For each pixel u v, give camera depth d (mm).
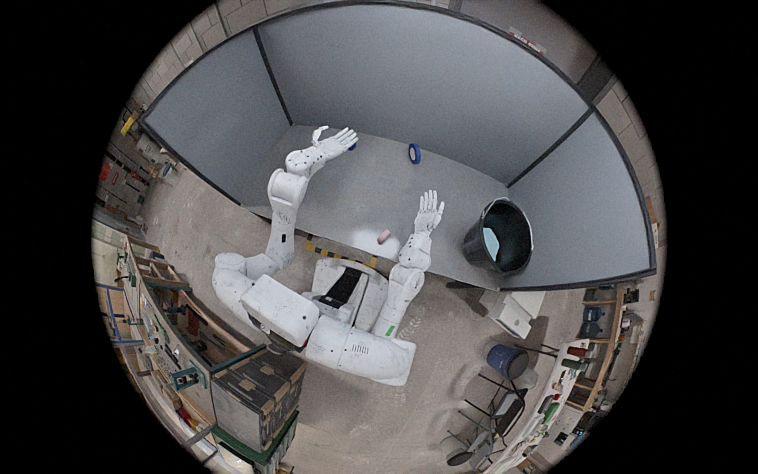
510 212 705
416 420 1162
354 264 1242
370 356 271
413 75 565
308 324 235
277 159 989
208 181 582
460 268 862
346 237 879
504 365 1040
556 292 1537
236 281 299
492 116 609
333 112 914
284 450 557
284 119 972
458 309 1491
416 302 1500
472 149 875
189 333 997
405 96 698
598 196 278
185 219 1583
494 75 405
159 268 1092
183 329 1022
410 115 811
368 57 514
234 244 1548
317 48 470
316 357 262
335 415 1156
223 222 1602
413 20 290
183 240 1506
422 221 632
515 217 700
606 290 1155
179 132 300
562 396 533
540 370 1255
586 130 278
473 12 271
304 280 1507
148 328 406
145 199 1642
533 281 600
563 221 480
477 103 583
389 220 909
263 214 892
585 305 1471
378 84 662
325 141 524
